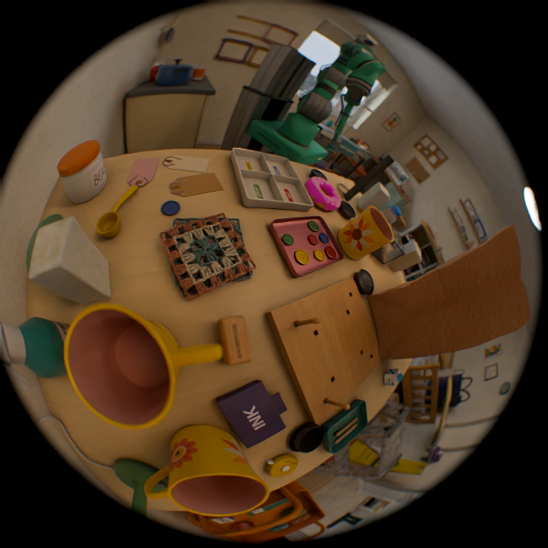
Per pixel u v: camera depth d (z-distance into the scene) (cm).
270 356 20.5
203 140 151.8
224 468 6.2
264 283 24.2
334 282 30.2
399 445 31.1
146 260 18.5
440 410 69.8
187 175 25.9
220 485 6.8
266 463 13.1
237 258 22.4
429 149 146.2
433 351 17.8
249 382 18.1
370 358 24.8
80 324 6.4
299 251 28.3
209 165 29.0
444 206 162.7
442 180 149.9
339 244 35.3
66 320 10.5
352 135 187.5
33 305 7.0
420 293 22.1
